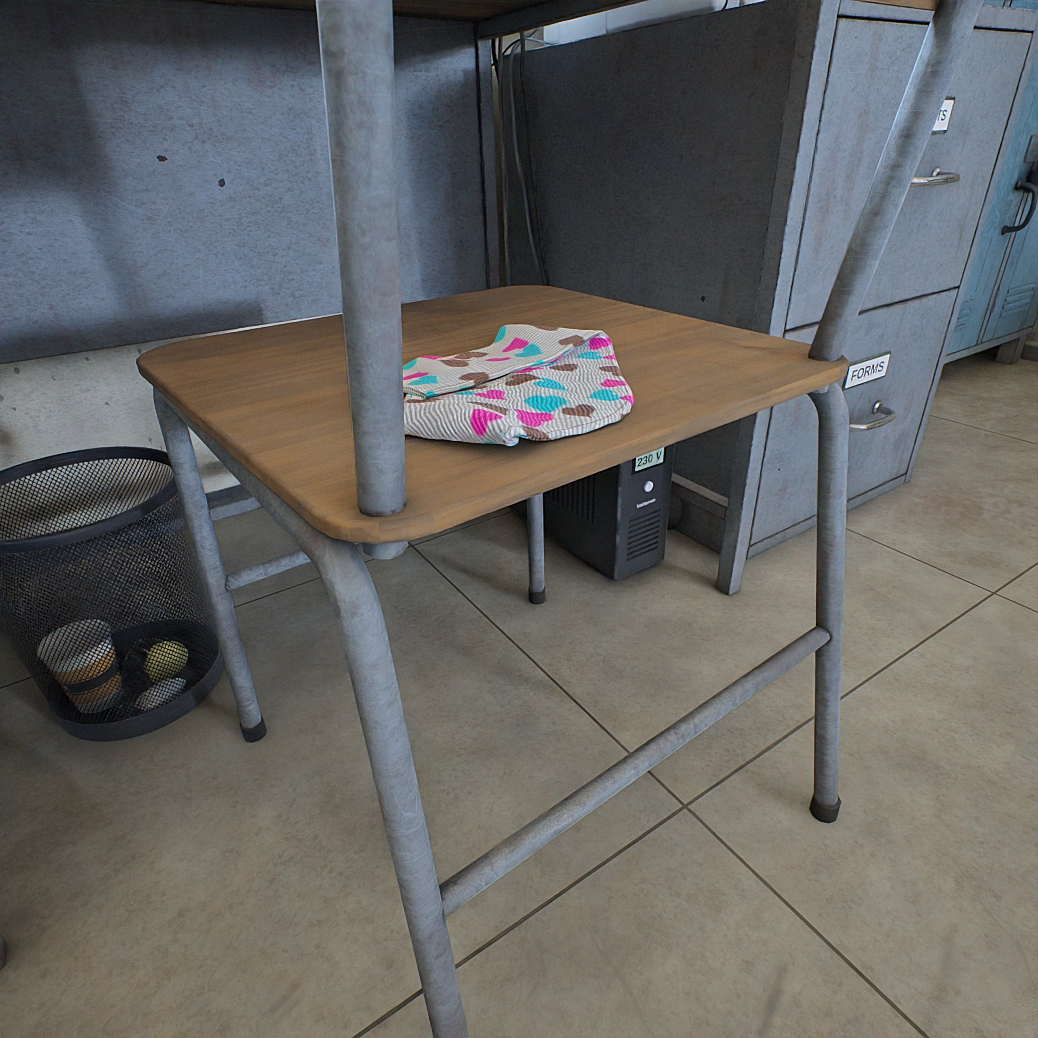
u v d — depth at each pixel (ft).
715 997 1.673
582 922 1.839
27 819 2.181
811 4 2.067
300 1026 1.645
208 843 2.083
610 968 1.737
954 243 3.285
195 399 1.405
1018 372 5.784
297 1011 1.674
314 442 1.182
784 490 3.316
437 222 3.727
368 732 1.035
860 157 2.652
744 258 2.792
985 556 3.341
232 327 3.355
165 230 3.043
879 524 3.640
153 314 3.145
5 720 2.566
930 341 3.534
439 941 1.196
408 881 1.135
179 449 1.871
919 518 3.683
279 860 2.026
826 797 2.045
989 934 1.788
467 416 1.111
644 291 3.316
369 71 0.626
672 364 1.524
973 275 4.910
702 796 2.176
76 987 1.740
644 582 3.229
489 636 2.910
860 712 2.471
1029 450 4.405
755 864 1.971
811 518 3.580
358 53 0.615
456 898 1.220
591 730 2.431
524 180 3.839
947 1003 1.651
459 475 1.048
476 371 1.427
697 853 2.005
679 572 3.295
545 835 1.325
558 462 1.079
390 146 0.678
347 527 0.930
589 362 1.515
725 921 1.832
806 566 3.309
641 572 3.304
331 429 1.234
